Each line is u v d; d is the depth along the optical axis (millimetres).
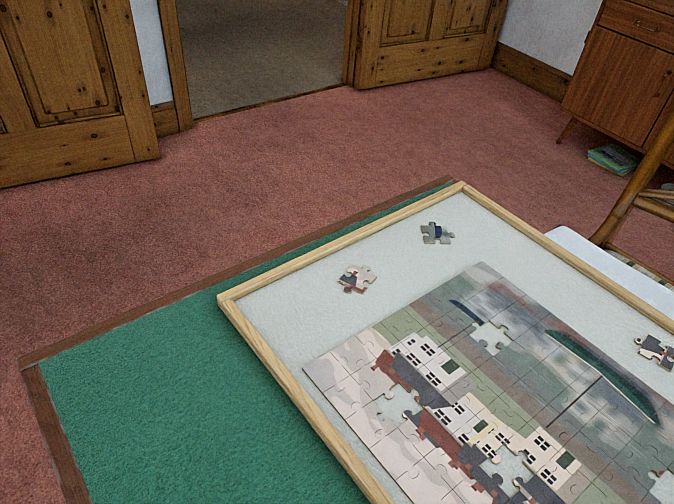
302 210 1919
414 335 633
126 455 513
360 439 532
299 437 540
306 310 655
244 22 3283
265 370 597
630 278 1032
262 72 2763
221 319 647
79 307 1514
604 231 1156
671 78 1874
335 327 638
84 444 519
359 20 2477
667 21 1819
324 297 673
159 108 2146
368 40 2498
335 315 652
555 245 765
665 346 649
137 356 599
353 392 569
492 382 591
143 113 1940
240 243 1763
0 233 1720
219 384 579
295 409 563
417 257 741
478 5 2668
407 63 2695
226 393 572
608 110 2108
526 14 2735
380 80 2686
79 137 1889
